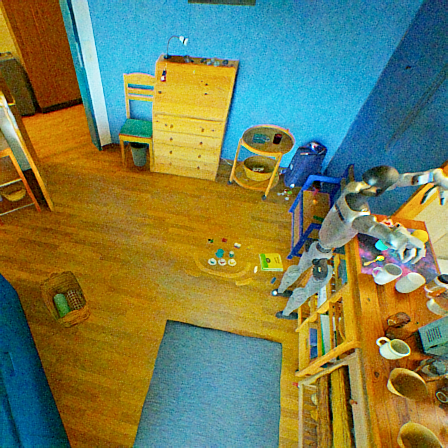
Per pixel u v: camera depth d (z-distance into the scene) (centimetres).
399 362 126.9
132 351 220.8
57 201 318.6
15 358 152.1
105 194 323.6
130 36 270.9
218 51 262.2
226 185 328.9
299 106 281.1
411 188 168.6
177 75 264.0
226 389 203.4
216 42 257.4
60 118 419.3
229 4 235.1
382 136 216.8
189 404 198.3
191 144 302.4
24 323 207.0
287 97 277.4
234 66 254.9
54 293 243.4
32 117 421.8
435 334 122.5
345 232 149.9
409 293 146.4
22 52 360.4
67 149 375.0
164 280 257.0
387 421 114.0
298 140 307.3
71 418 195.0
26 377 154.3
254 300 244.0
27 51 362.5
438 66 175.0
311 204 265.0
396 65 225.4
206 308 240.6
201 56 268.5
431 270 153.9
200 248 277.0
